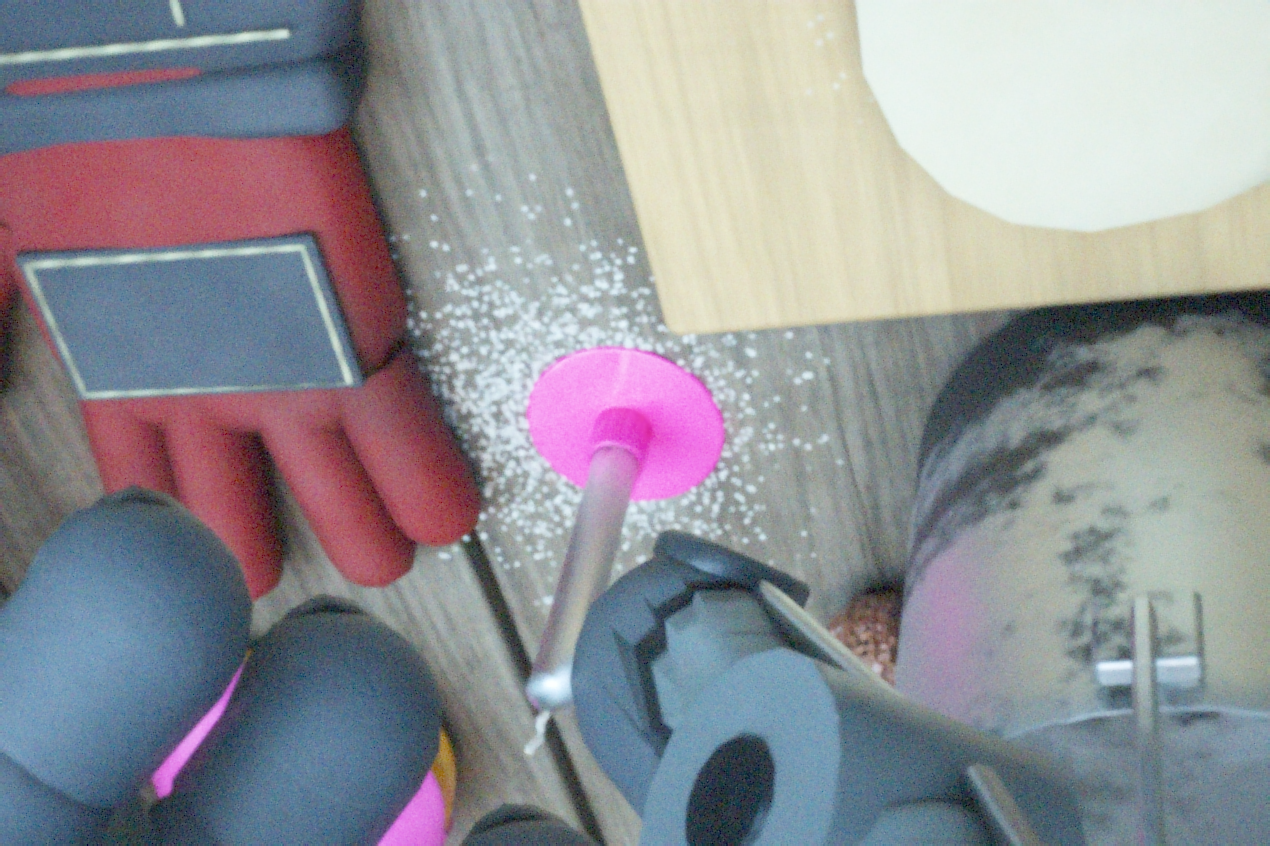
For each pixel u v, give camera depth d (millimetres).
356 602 149
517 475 612
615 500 559
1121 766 577
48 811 122
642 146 510
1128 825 562
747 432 587
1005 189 489
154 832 138
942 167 489
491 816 153
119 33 506
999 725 434
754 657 119
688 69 494
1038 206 491
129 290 552
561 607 528
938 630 480
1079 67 463
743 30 485
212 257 540
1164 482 468
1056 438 494
